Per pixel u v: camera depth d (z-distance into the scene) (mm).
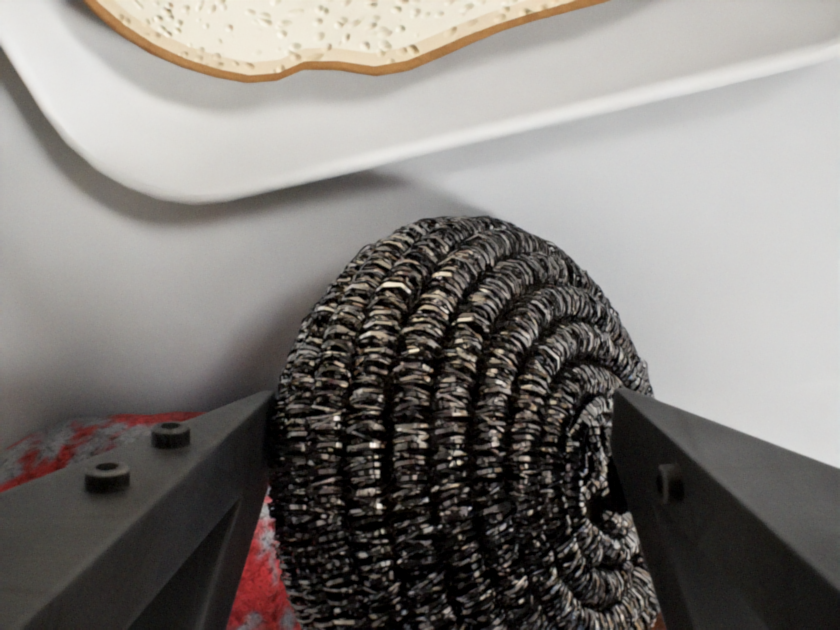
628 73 140
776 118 152
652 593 156
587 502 154
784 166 156
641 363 167
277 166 160
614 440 144
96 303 204
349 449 122
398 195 174
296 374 132
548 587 136
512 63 147
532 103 145
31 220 194
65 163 184
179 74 163
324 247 184
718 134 155
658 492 117
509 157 165
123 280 198
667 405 132
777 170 157
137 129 166
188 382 212
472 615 128
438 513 127
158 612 116
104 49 161
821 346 175
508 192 169
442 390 126
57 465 197
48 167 185
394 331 133
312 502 123
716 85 136
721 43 136
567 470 138
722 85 137
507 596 126
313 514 131
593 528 143
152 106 165
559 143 162
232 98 163
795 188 158
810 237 163
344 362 137
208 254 190
